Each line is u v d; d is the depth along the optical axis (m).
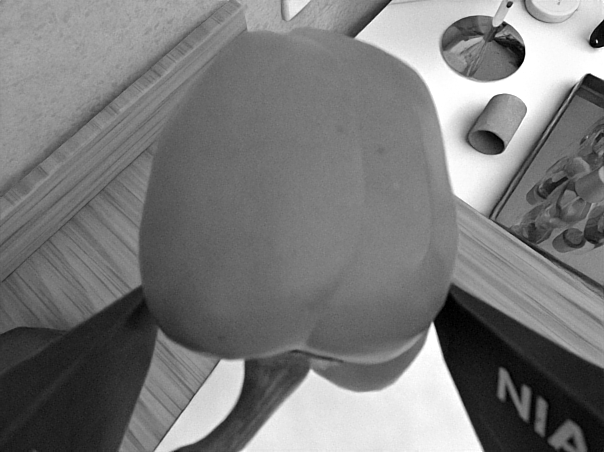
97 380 0.075
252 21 0.453
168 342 0.335
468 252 0.349
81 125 0.362
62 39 0.299
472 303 0.092
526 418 0.073
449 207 0.078
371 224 0.071
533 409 0.072
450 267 0.076
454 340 0.095
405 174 0.075
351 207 0.070
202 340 0.066
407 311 0.073
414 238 0.071
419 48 0.593
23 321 0.346
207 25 0.366
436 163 0.079
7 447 0.054
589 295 0.334
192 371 0.327
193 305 0.065
